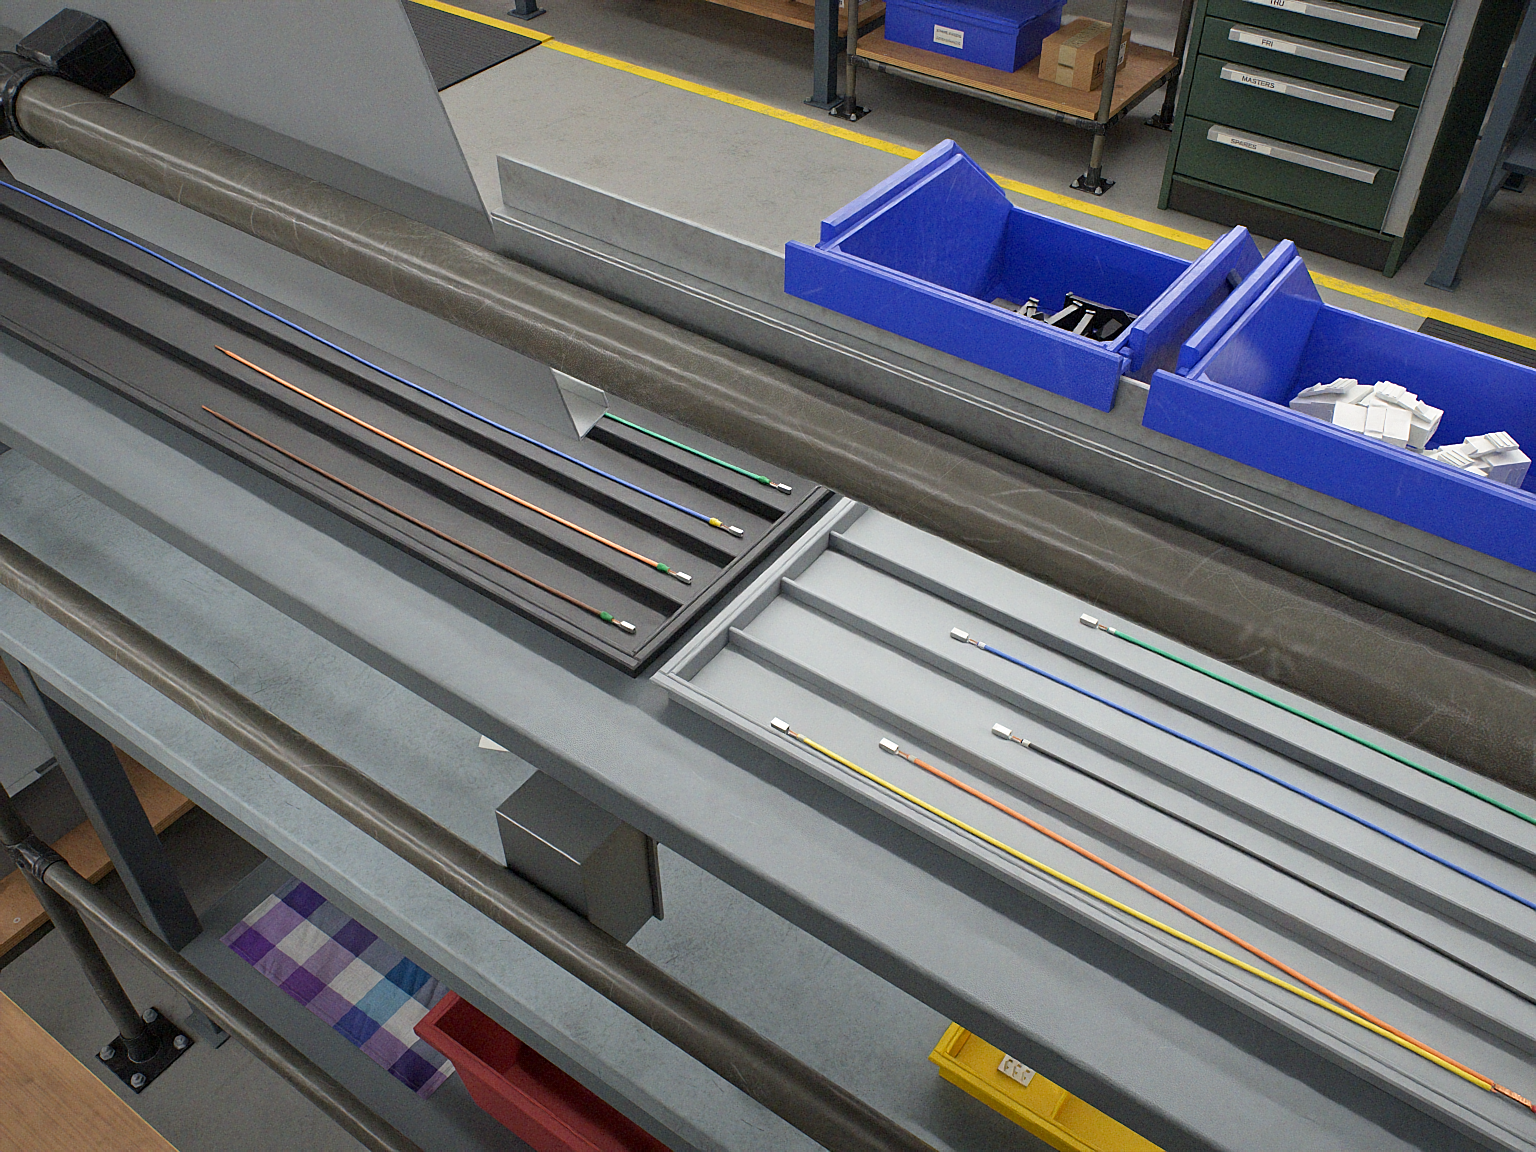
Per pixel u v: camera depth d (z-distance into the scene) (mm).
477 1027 1537
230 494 820
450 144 501
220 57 554
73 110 552
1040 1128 821
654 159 3776
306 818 1019
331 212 488
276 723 851
